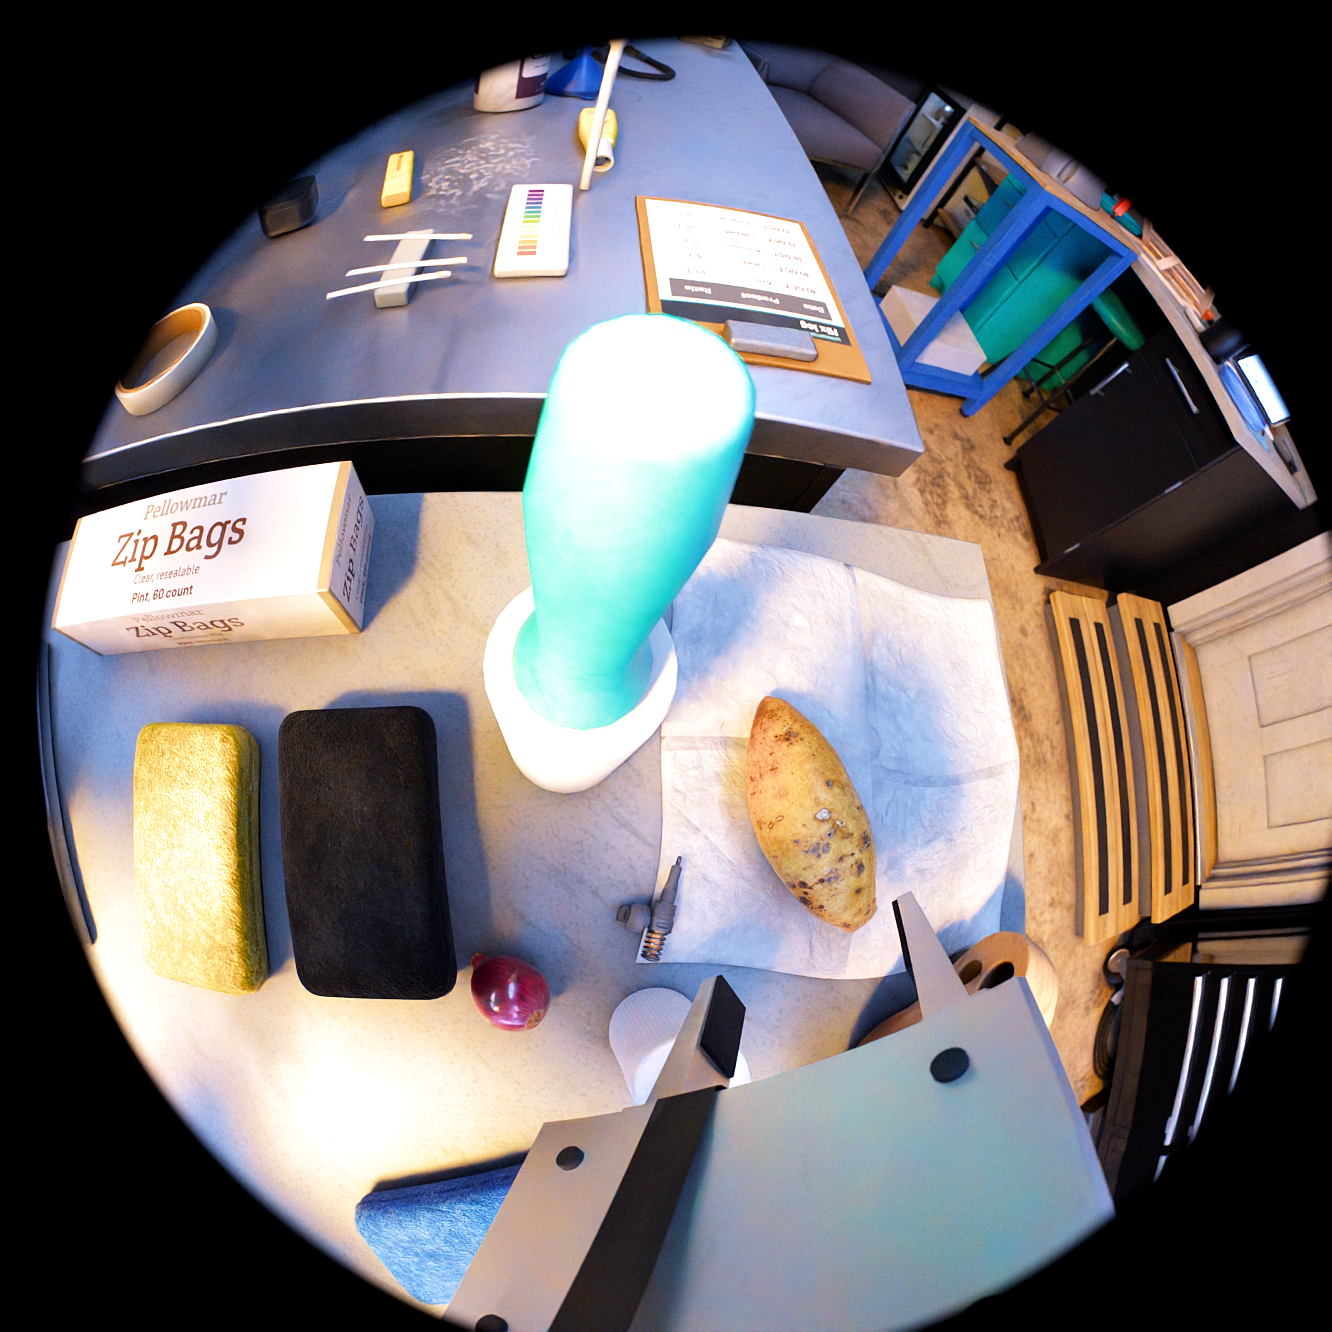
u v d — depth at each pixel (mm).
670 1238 60
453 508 281
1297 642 1071
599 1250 57
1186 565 1424
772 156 425
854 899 246
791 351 322
